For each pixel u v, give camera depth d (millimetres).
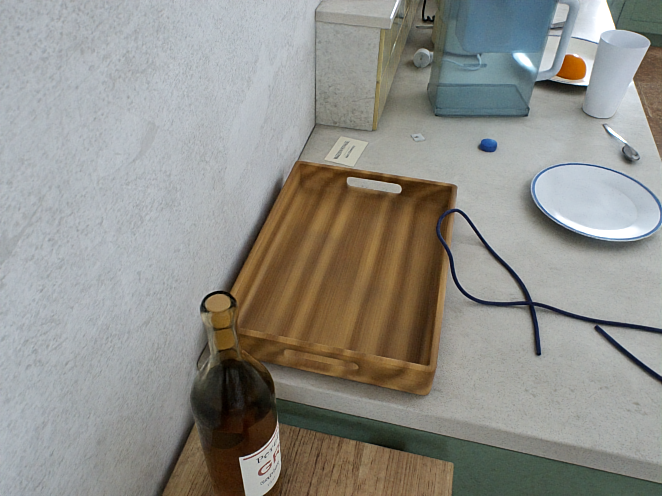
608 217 892
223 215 692
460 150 1042
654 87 3235
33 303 371
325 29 974
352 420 687
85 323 435
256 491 561
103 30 394
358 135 1072
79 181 397
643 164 1021
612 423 636
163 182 522
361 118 1071
